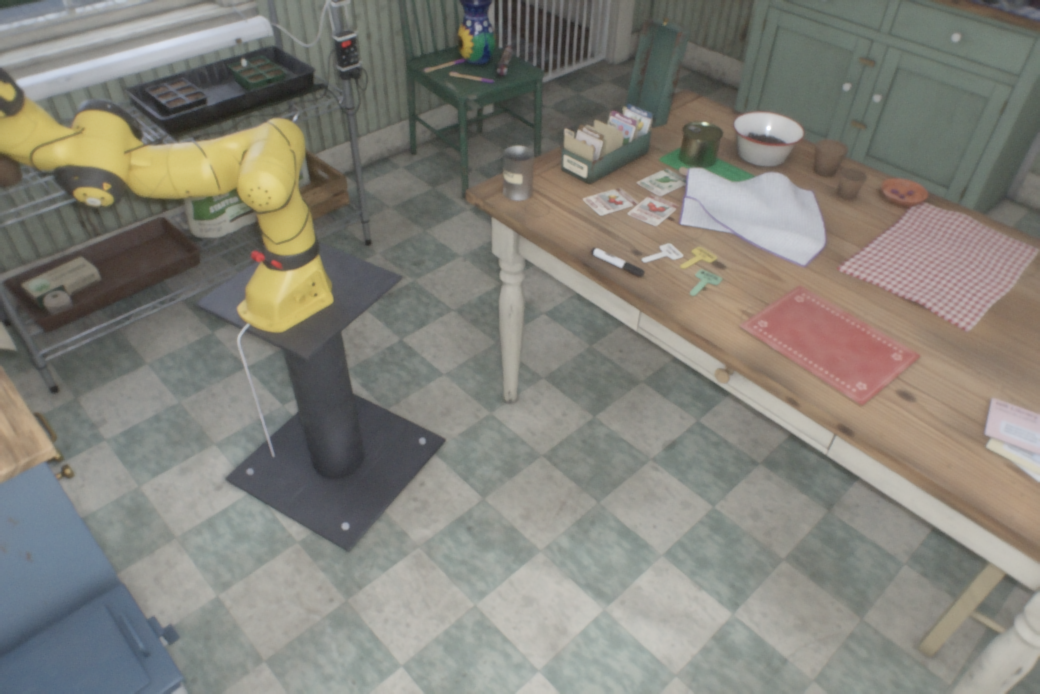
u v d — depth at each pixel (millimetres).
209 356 2577
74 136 1496
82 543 1440
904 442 1395
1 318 2634
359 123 3355
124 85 2608
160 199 2904
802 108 3446
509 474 2254
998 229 1903
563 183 2007
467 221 3192
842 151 2053
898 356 1553
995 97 2854
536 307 2804
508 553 2064
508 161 1877
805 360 1537
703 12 4114
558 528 2124
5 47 2391
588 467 2280
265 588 1972
